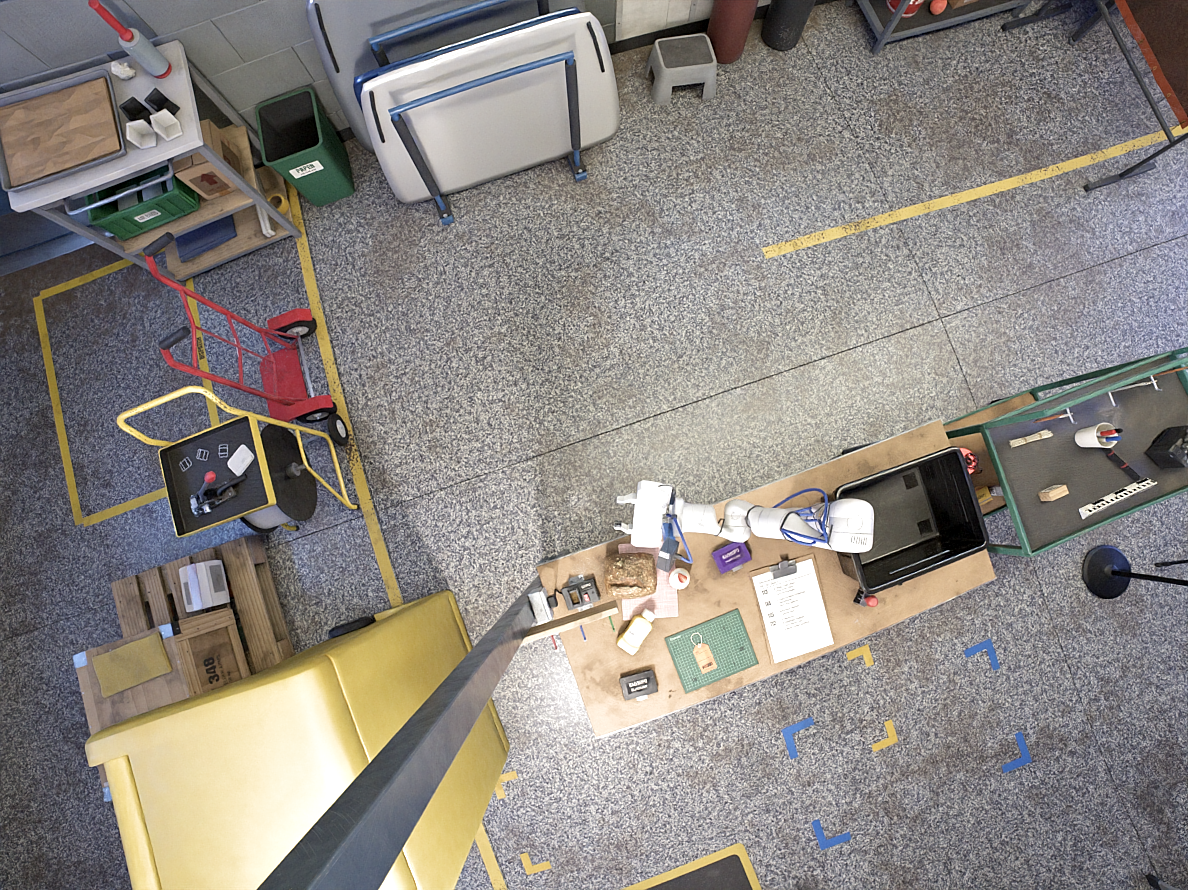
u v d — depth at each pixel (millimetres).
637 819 2387
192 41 1969
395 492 2574
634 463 2578
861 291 2665
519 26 2098
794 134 2771
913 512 1782
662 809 2391
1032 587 2485
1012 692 2428
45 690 2472
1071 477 1702
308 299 2690
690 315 2657
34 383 2661
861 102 2795
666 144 2767
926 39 2845
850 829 2365
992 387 2603
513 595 2515
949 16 2727
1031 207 2718
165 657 1957
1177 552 2495
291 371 2640
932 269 2678
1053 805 2362
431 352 2649
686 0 2604
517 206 2733
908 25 2721
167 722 1212
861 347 2632
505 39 1935
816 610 1751
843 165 2749
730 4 2432
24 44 1802
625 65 2830
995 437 1721
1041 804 2363
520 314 2666
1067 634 2455
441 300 2679
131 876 1203
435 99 1942
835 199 2725
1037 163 2749
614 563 1715
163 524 2565
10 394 2655
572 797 2402
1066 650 2446
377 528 2554
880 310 2653
